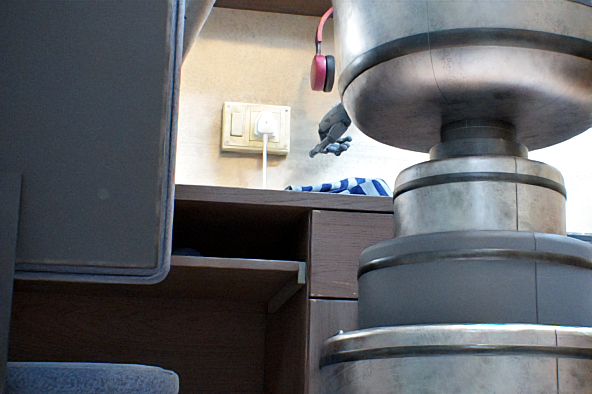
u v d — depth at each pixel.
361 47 1.379
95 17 1.328
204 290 1.946
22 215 1.277
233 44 2.393
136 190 1.308
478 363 1.190
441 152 1.409
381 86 1.359
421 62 1.310
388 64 1.339
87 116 1.309
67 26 1.320
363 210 1.779
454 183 1.335
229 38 2.394
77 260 1.283
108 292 1.981
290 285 1.844
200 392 2.177
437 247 1.278
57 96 1.305
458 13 1.294
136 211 1.304
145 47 1.335
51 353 2.136
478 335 1.197
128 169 1.310
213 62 2.374
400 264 1.299
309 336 1.715
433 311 1.262
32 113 1.296
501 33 1.286
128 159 1.311
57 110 1.303
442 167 1.346
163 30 1.343
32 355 2.128
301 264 1.777
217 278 1.819
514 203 1.326
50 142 1.296
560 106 1.364
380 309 1.313
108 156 1.307
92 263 1.287
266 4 2.382
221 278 1.819
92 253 1.287
